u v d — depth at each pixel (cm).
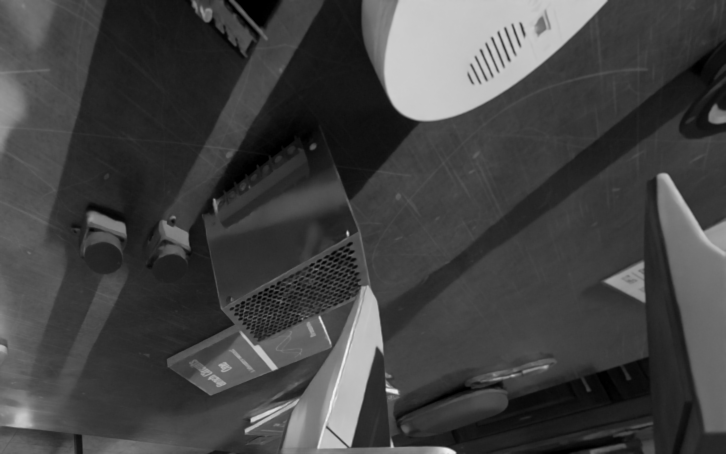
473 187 32.0
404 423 94.3
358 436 14.8
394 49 18.7
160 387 62.8
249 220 28.0
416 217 34.4
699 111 24.5
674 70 25.0
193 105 23.7
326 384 14.1
